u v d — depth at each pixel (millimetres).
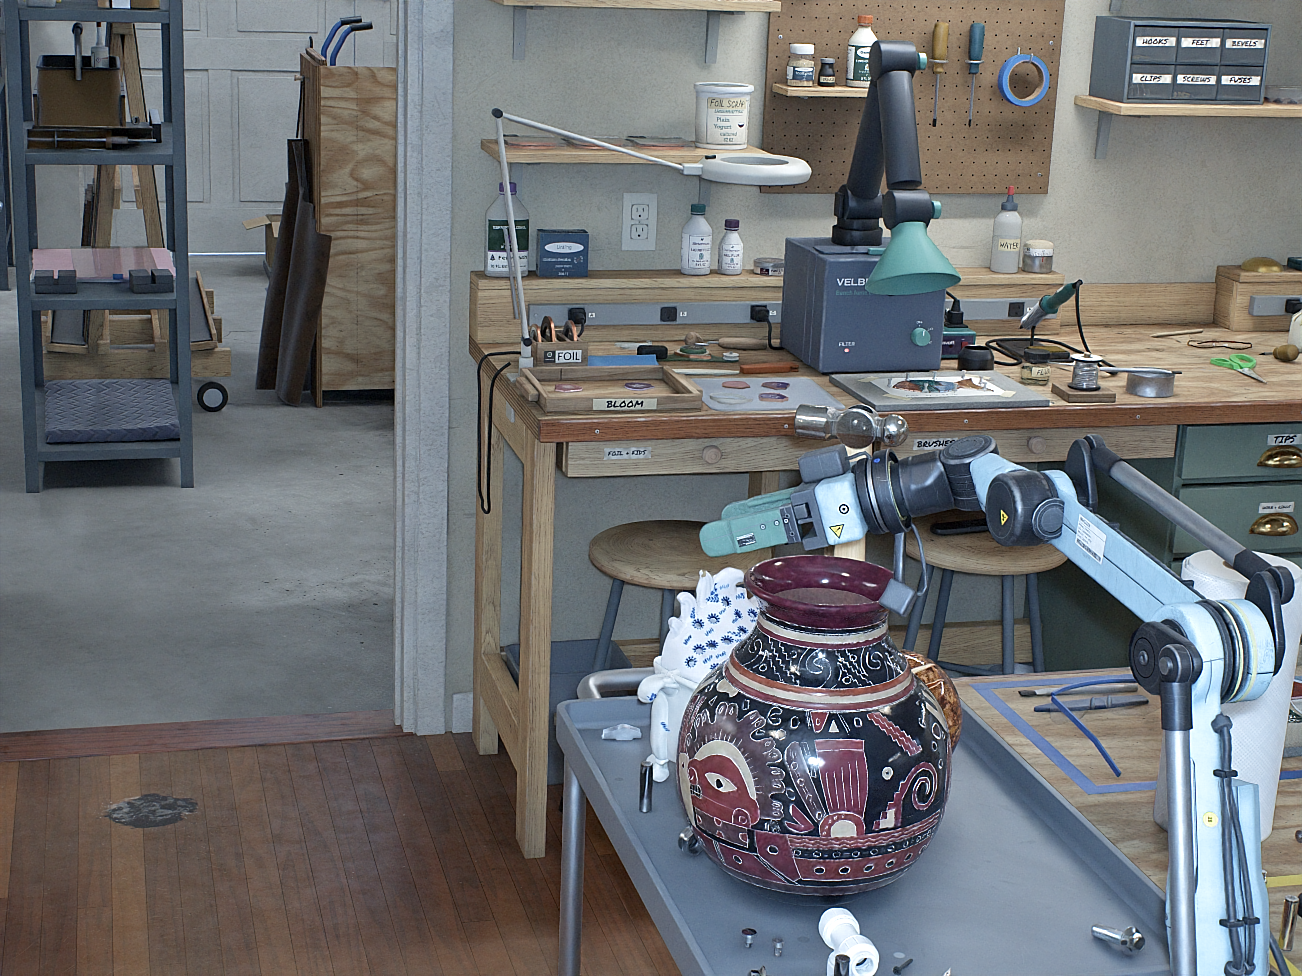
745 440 3566
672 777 2107
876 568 1865
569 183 3999
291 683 4475
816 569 1882
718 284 4025
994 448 1633
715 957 1752
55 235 9205
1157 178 4311
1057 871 1934
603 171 4010
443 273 3972
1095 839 1946
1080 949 1791
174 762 4052
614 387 3610
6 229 9045
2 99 8892
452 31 3849
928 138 4130
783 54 4007
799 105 4044
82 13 5459
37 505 5662
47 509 5630
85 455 5783
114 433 5866
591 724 2225
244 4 9249
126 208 9362
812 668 1778
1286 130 4355
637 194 4035
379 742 4186
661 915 1795
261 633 4766
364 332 6803
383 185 6685
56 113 5798
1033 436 3703
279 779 3994
